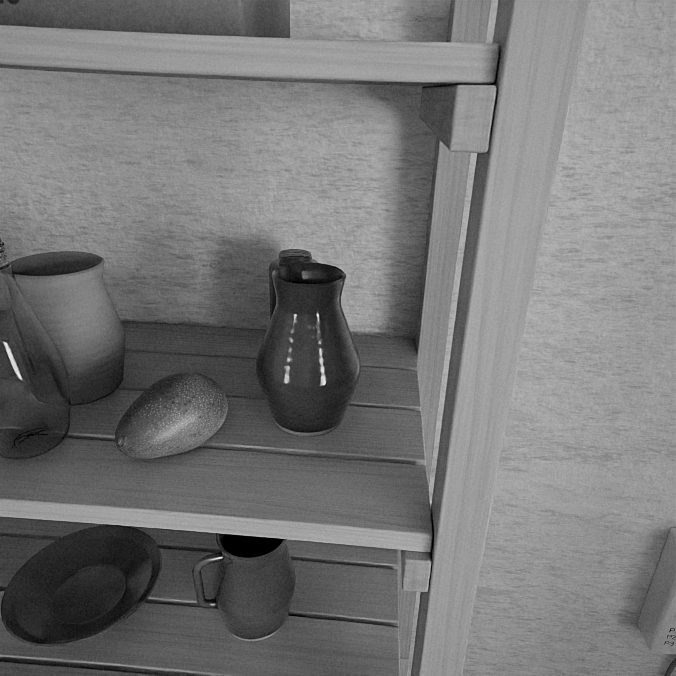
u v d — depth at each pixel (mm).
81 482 444
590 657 953
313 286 446
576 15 254
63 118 656
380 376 621
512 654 969
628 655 942
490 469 363
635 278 673
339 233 683
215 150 654
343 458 489
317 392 469
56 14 355
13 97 651
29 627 656
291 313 463
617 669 959
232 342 692
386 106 617
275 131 639
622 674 963
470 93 270
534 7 254
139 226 703
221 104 632
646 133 606
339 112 624
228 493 436
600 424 763
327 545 807
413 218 666
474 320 320
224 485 445
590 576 879
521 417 769
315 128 634
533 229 295
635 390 736
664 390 732
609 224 649
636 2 559
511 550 872
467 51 270
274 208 677
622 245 658
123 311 756
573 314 699
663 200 633
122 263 726
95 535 778
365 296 715
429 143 629
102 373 544
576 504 823
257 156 653
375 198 661
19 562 769
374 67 276
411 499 436
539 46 260
